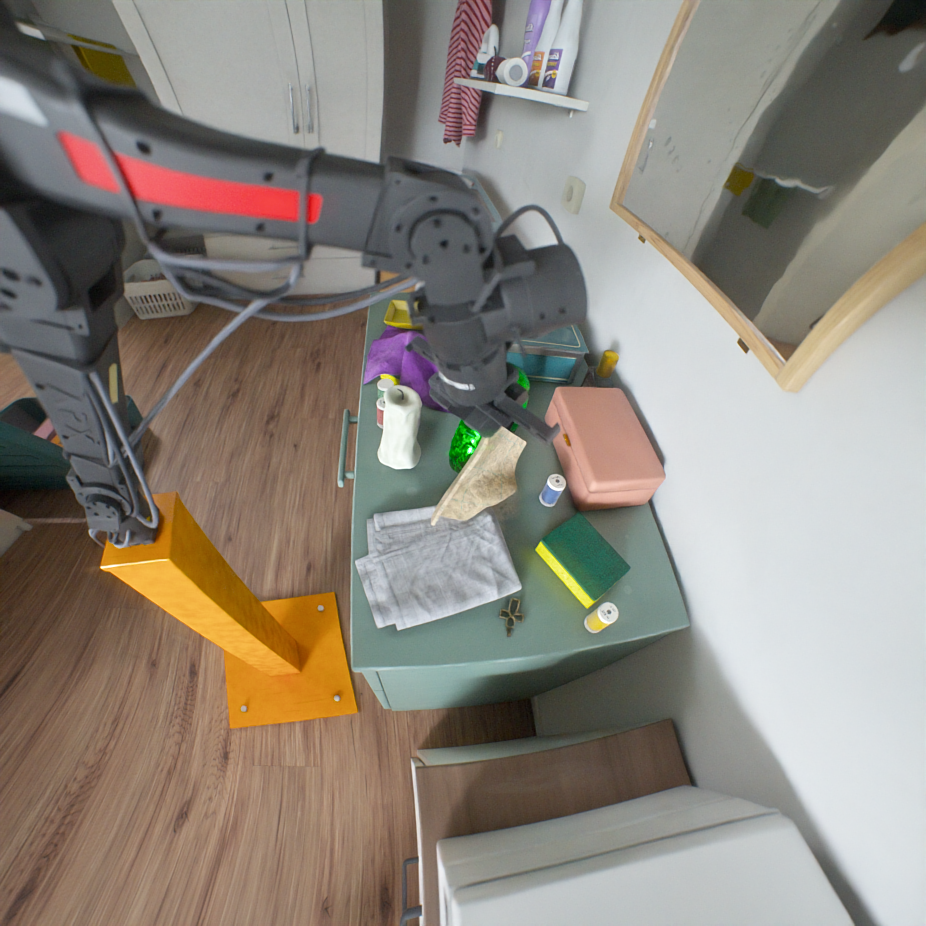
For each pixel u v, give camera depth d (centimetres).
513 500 55.6
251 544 126.8
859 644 26.4
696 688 44.4
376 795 84.8
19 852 72.0
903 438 24.0
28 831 73.5
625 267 63.7
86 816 74.9
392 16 156.9
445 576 46.5
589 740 45.1
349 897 71.7
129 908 68.7
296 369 183.3
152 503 28.9
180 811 76.4
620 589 48.7
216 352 185.7
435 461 58.1
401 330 76.6
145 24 120.3
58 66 12.7
